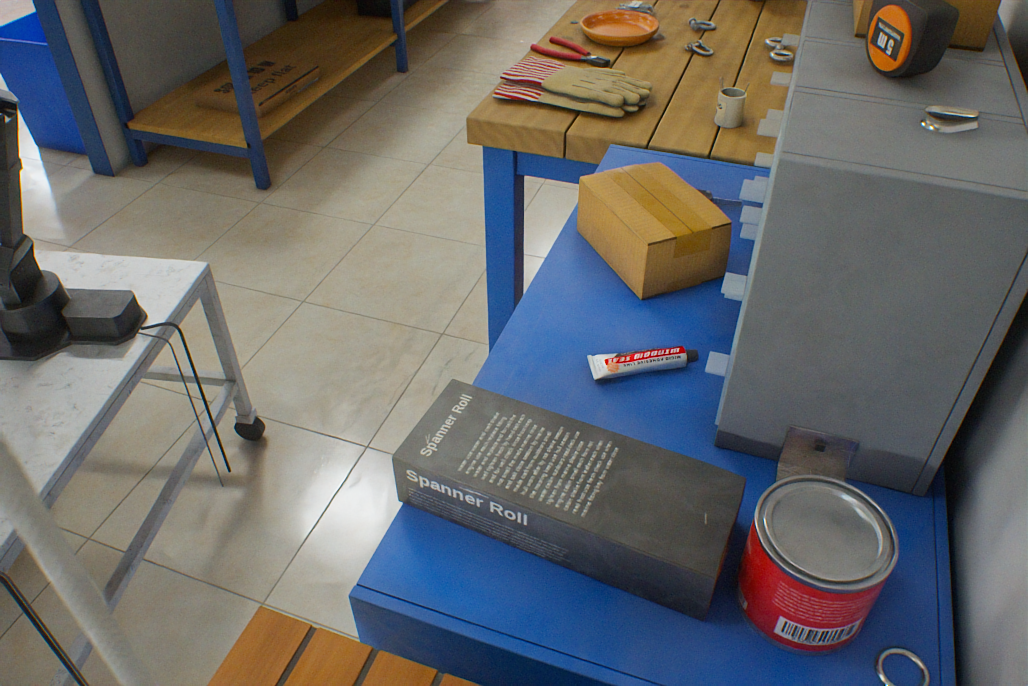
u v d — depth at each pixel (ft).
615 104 4.307
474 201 9.147
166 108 9.802
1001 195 1.715
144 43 9.723
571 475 2.141
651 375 2.728
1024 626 1.688
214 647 4.975
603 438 2.244
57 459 3.978
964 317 1.920
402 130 10.587
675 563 1.928
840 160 1.837
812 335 2.106
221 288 7.910
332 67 10.735
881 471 2.305
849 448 2.288
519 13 14.204
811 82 2.186
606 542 1.996
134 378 4.561
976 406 2.373
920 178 1.769
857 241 1.900
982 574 2.008
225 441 6.329
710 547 1.962
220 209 9.086
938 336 1.977
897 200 1.805
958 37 2.364
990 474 2.121
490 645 1.982
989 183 1.751
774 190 1.896
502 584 2.110
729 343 2.853
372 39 11.546
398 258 8.278
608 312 2.997
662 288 3.051
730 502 2.066
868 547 1.851
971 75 2.229
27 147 10.404
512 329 2.926
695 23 5.414
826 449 2.320
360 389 6.777
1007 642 1.755
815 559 1.829
